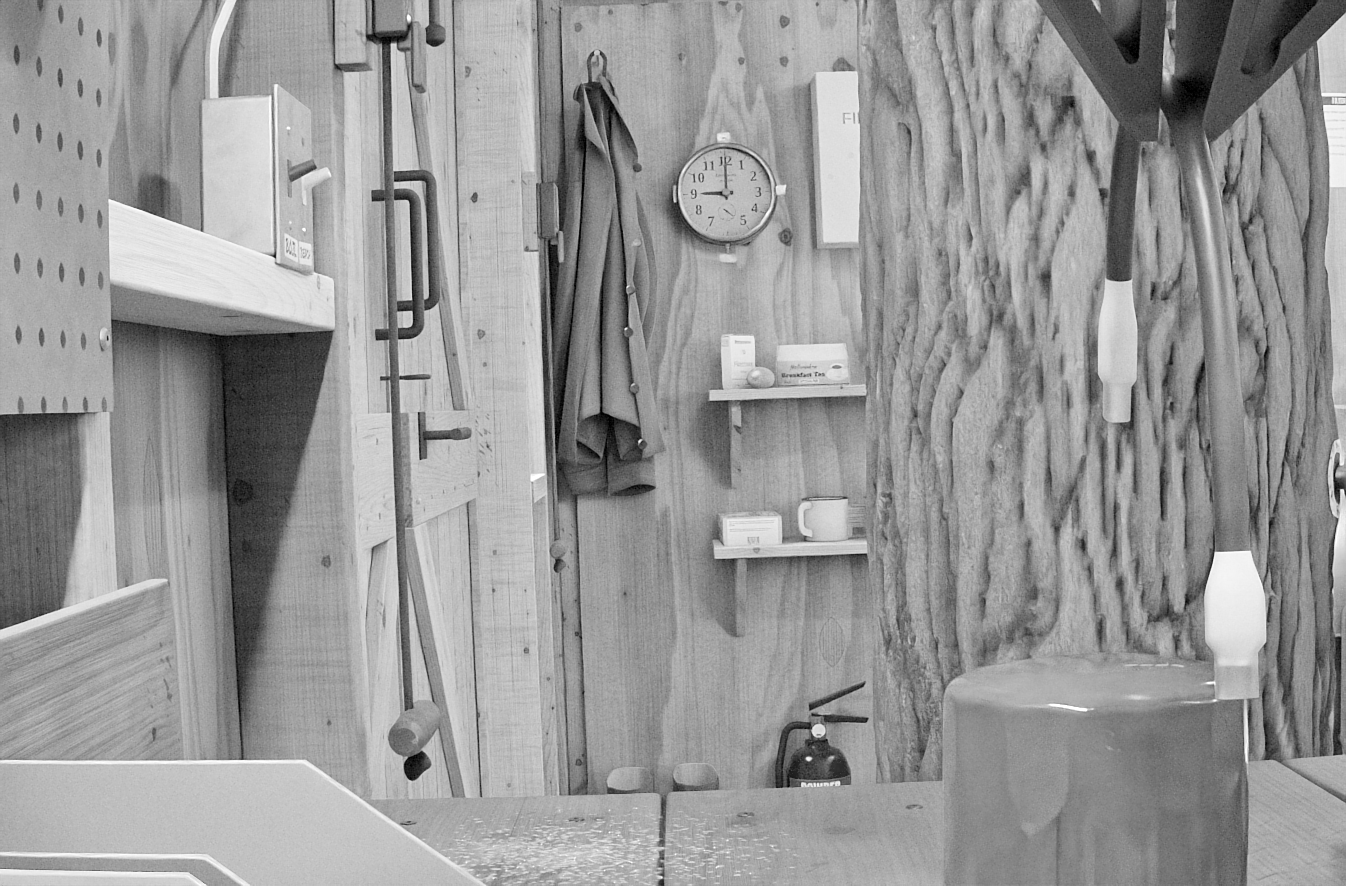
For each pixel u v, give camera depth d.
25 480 0.738
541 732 3.087
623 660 3.670
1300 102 0.905
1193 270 0.877
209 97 1.196
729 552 3.440
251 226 1.132
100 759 0.700
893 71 0.928
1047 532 0.891
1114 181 0.411
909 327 0.929
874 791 0.799
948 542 0.915
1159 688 0.416
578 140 3.534
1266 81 0.343
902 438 0.935
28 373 0.650
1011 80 0.891
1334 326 3.746
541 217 3.025
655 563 3.663
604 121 3.551
